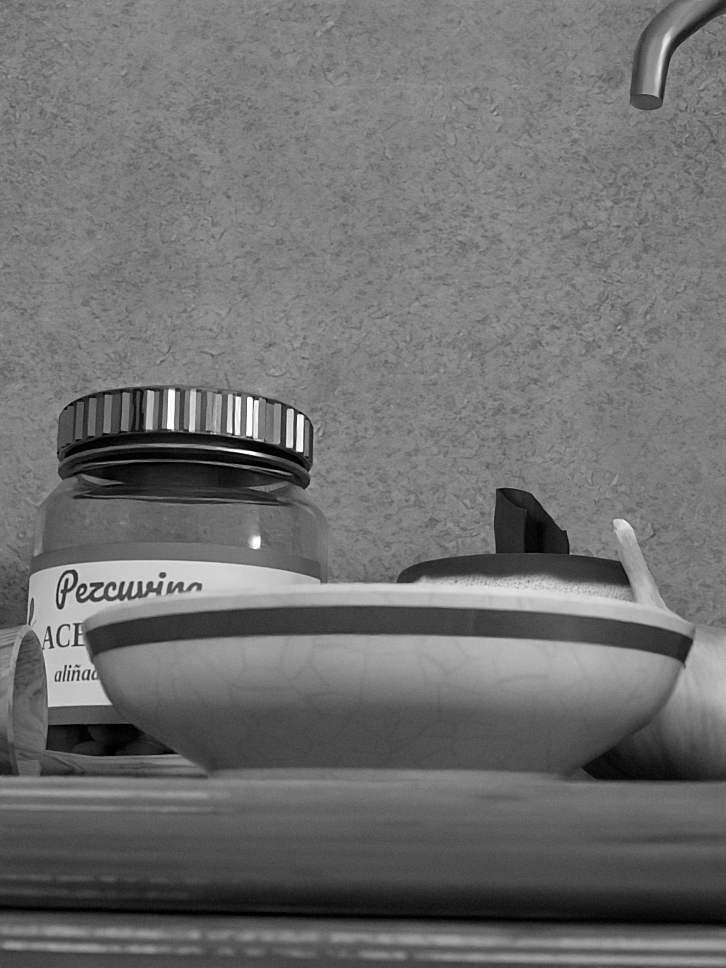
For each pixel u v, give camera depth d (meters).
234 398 0.464
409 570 0.467
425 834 0.170
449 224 0.684
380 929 0.154
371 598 0.212
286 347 0.680
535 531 0.490
